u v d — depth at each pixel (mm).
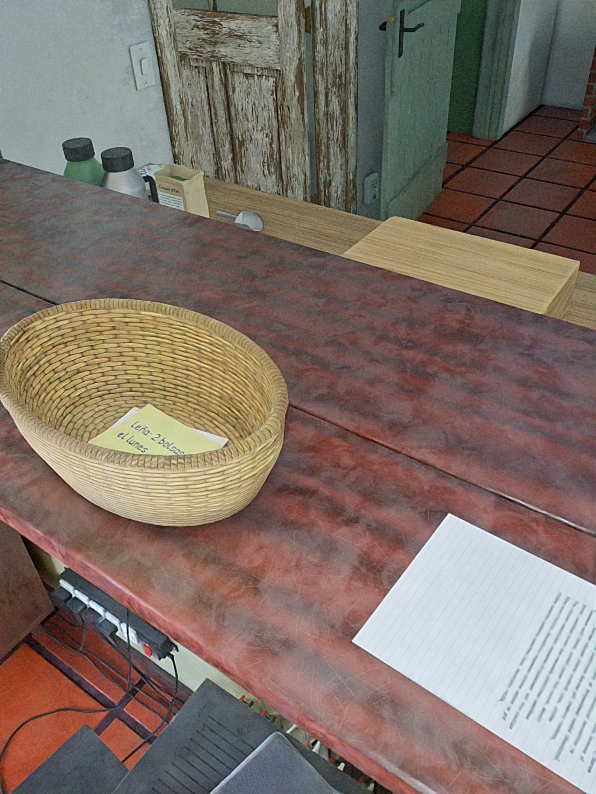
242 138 3291
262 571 628
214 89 3216
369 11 2863
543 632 568
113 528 676
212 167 3501
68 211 1259
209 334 744
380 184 3457
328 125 3044
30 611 1748
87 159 1451
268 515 679
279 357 881
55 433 606
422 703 528
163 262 1091
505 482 697
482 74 4352
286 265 1064
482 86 4392
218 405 778
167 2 1992
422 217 3723
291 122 3081
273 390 649
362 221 1714
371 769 511
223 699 1097
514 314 929
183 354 785
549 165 4181
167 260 1095
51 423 770
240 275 1047
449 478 705
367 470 720
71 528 679
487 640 565
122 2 1886
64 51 1795
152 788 1000
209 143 3423
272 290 1009
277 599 605
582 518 657
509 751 498
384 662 555
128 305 773
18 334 742
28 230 1205
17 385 730
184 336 770
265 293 1003
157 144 2164
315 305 971
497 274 1134
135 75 1996
